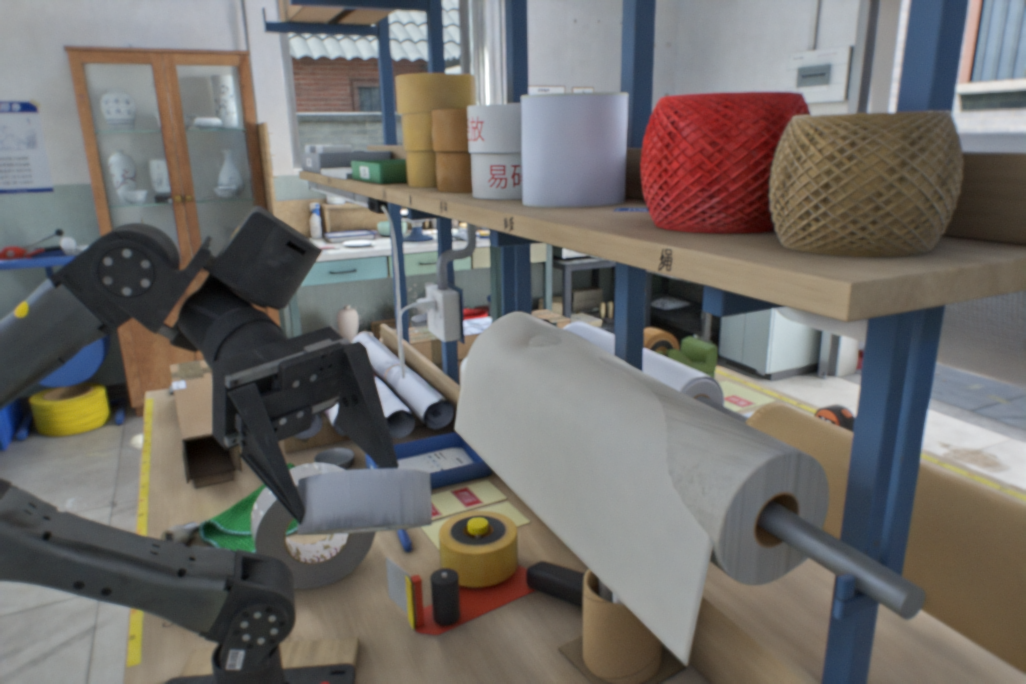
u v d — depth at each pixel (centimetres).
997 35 539.4
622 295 77.7
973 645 75.2
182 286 52.5
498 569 85.3
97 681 182.0
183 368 149.2
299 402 53.4
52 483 289.3
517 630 79.0
